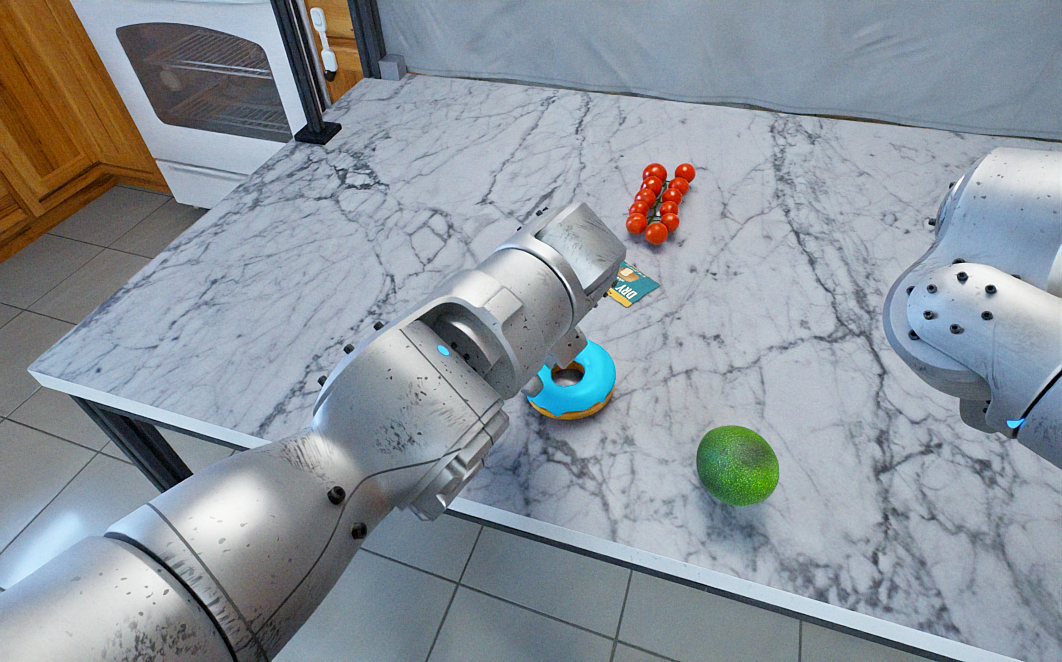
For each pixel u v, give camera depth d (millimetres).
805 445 565
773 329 671
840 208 826
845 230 791
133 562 161
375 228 834
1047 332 206
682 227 809
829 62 957
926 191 847
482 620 1191
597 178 901
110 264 2046
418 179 919
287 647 1168
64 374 665
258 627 173
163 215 2244
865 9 897
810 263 747
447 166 942
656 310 699
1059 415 202
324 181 926
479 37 1116
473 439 236
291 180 932
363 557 1290
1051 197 217
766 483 466
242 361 668
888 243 769
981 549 490
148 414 648
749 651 1132
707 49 997
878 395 602
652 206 810
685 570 502
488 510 541
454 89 1139
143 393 641
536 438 582
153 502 183
